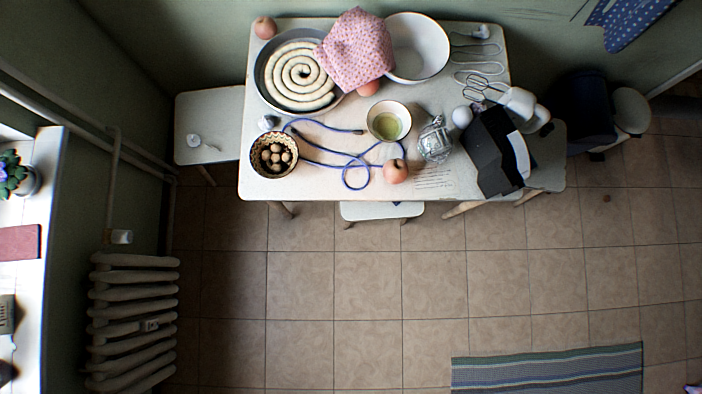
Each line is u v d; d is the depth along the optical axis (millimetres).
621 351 1752
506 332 1779
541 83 1740
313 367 1737
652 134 2006
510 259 1851
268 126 1146
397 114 1177
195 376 1716
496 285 1824
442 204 1903
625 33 1117
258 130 1179
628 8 1096
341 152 1168
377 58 1087
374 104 1138
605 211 1907
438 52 1191
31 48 932
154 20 1262
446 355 1755
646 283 1830
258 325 1772
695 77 2098
